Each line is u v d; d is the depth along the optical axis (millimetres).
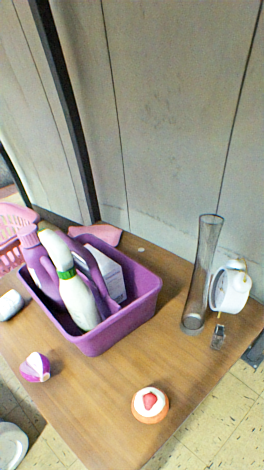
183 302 592
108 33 405
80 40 448
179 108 389
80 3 417
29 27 521
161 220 682
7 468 549
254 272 591
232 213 501
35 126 719
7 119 813
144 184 606
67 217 1076
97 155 623
